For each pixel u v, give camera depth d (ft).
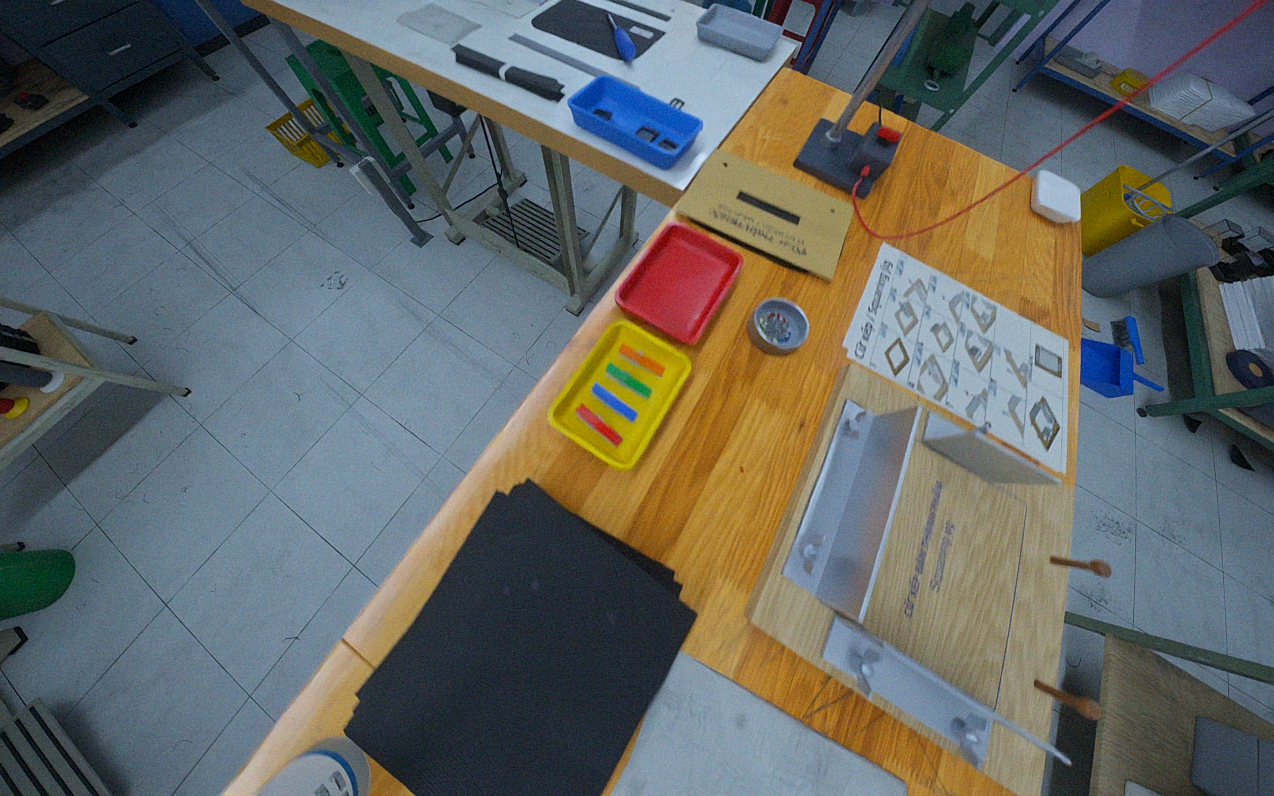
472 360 3.755
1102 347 4.165
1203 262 3.790
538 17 2.012
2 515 2.889
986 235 1.518
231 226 4.281
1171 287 4.824
